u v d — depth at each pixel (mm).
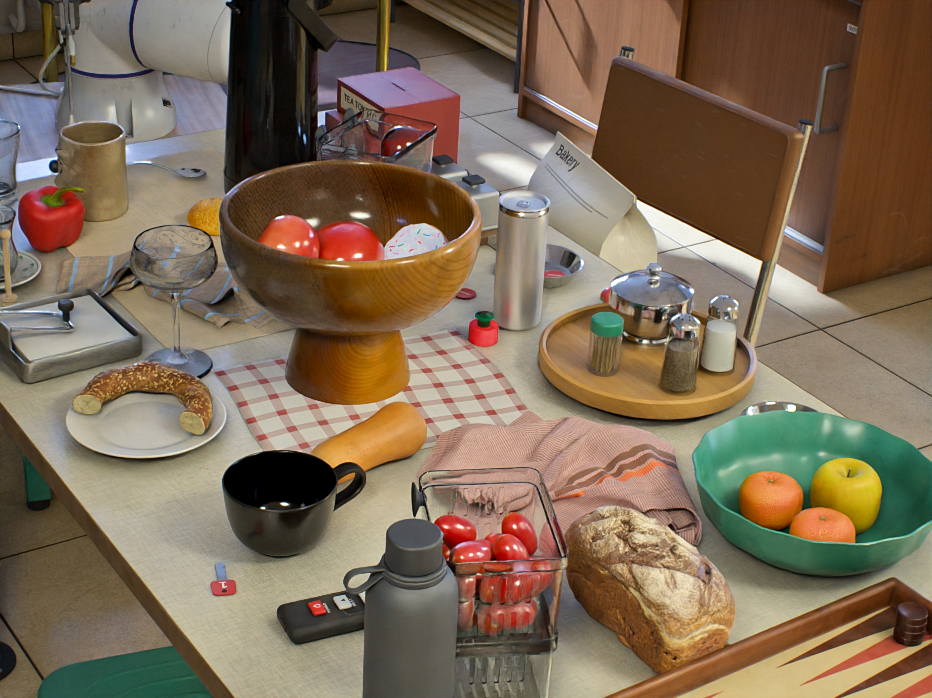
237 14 2307
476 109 4905
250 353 2067
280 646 1594
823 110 3907
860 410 3539
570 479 1807
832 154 3913
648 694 1522
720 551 1758
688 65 4261
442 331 2134
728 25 4110
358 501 1805
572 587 1651
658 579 1542
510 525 1537
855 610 1650
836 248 3953
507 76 5151
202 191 2464
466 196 1983
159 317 2131
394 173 2053
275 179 2026
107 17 2878
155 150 2588
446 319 2165
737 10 4073
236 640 1598
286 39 2305
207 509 1780
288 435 1908
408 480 1844
